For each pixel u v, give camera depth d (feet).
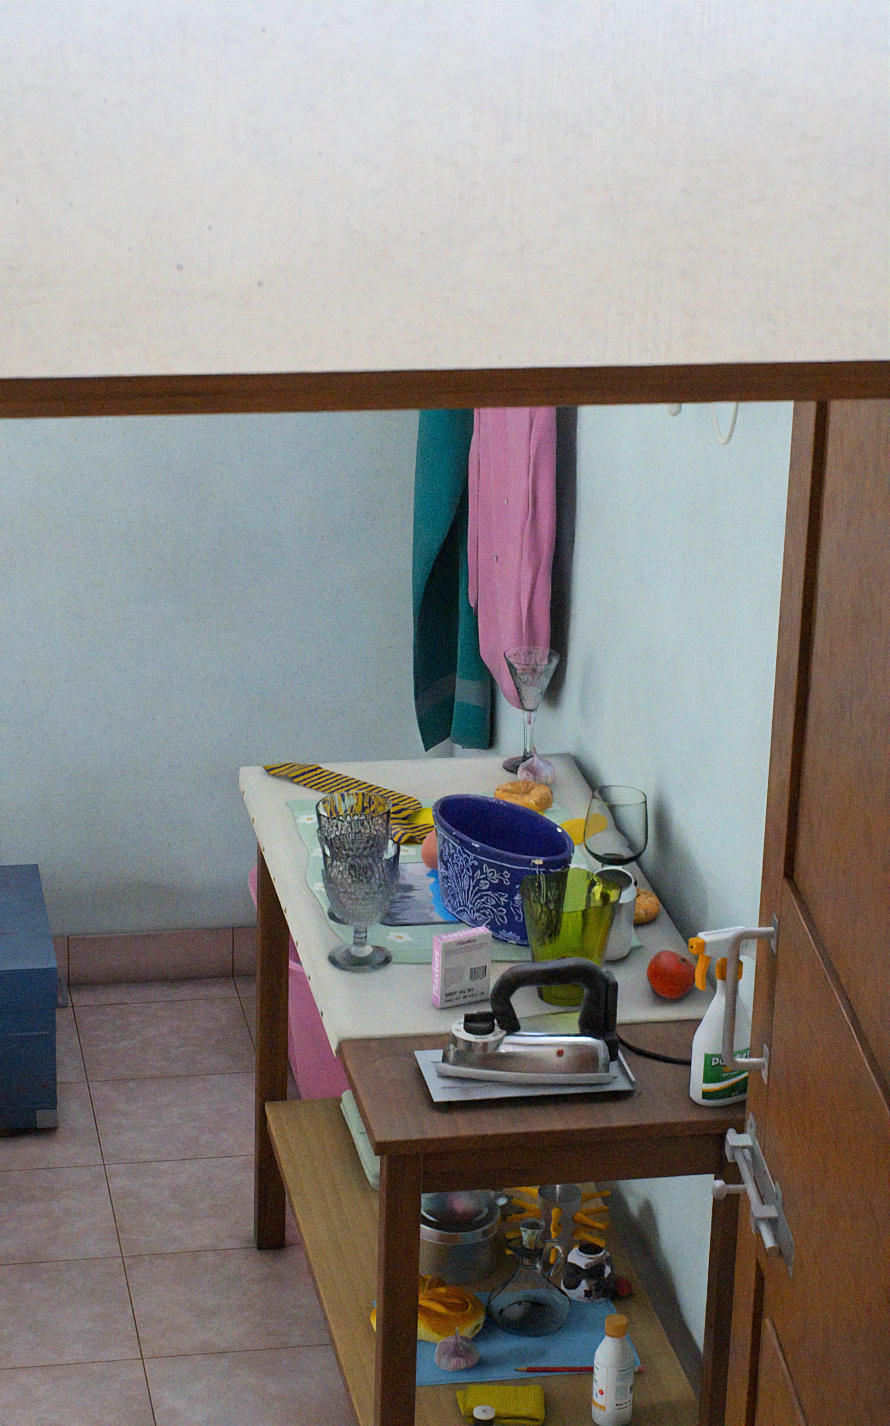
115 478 19.204
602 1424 14.262
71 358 6.540
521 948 14.635
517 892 14.508
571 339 6.721
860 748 9.978
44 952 18.214
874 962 9.792
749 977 13.924
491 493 17.787
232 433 19.242
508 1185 13.349
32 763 19.722
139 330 6.546
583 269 6.674
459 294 6.644
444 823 14.745
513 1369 14.680
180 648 19.644
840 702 10.264
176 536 19.396
